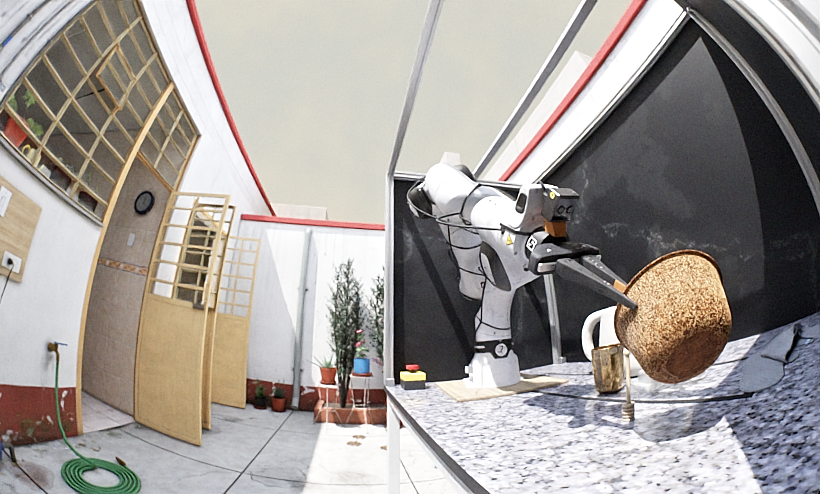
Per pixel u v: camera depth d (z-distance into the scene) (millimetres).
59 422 398
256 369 2769
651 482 89
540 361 981
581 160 1008
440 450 299
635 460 133
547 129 2030
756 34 86
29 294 529
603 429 236
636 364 422
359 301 3136
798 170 173
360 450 1647
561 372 747
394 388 799
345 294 3165
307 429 2025
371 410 2429
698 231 480
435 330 997
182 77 1826
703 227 464
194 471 835
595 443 206
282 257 3467
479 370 717
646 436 167
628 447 164
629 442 173
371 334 3215
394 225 1170
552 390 536
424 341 972
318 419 2296
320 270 3478
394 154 1105
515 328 1038
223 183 2971
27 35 354
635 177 729
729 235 378
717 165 421
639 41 1067
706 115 442
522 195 391
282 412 2455
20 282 483
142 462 681
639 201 710
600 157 899
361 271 3561
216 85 2399
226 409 2126
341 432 2046
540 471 183
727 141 383
